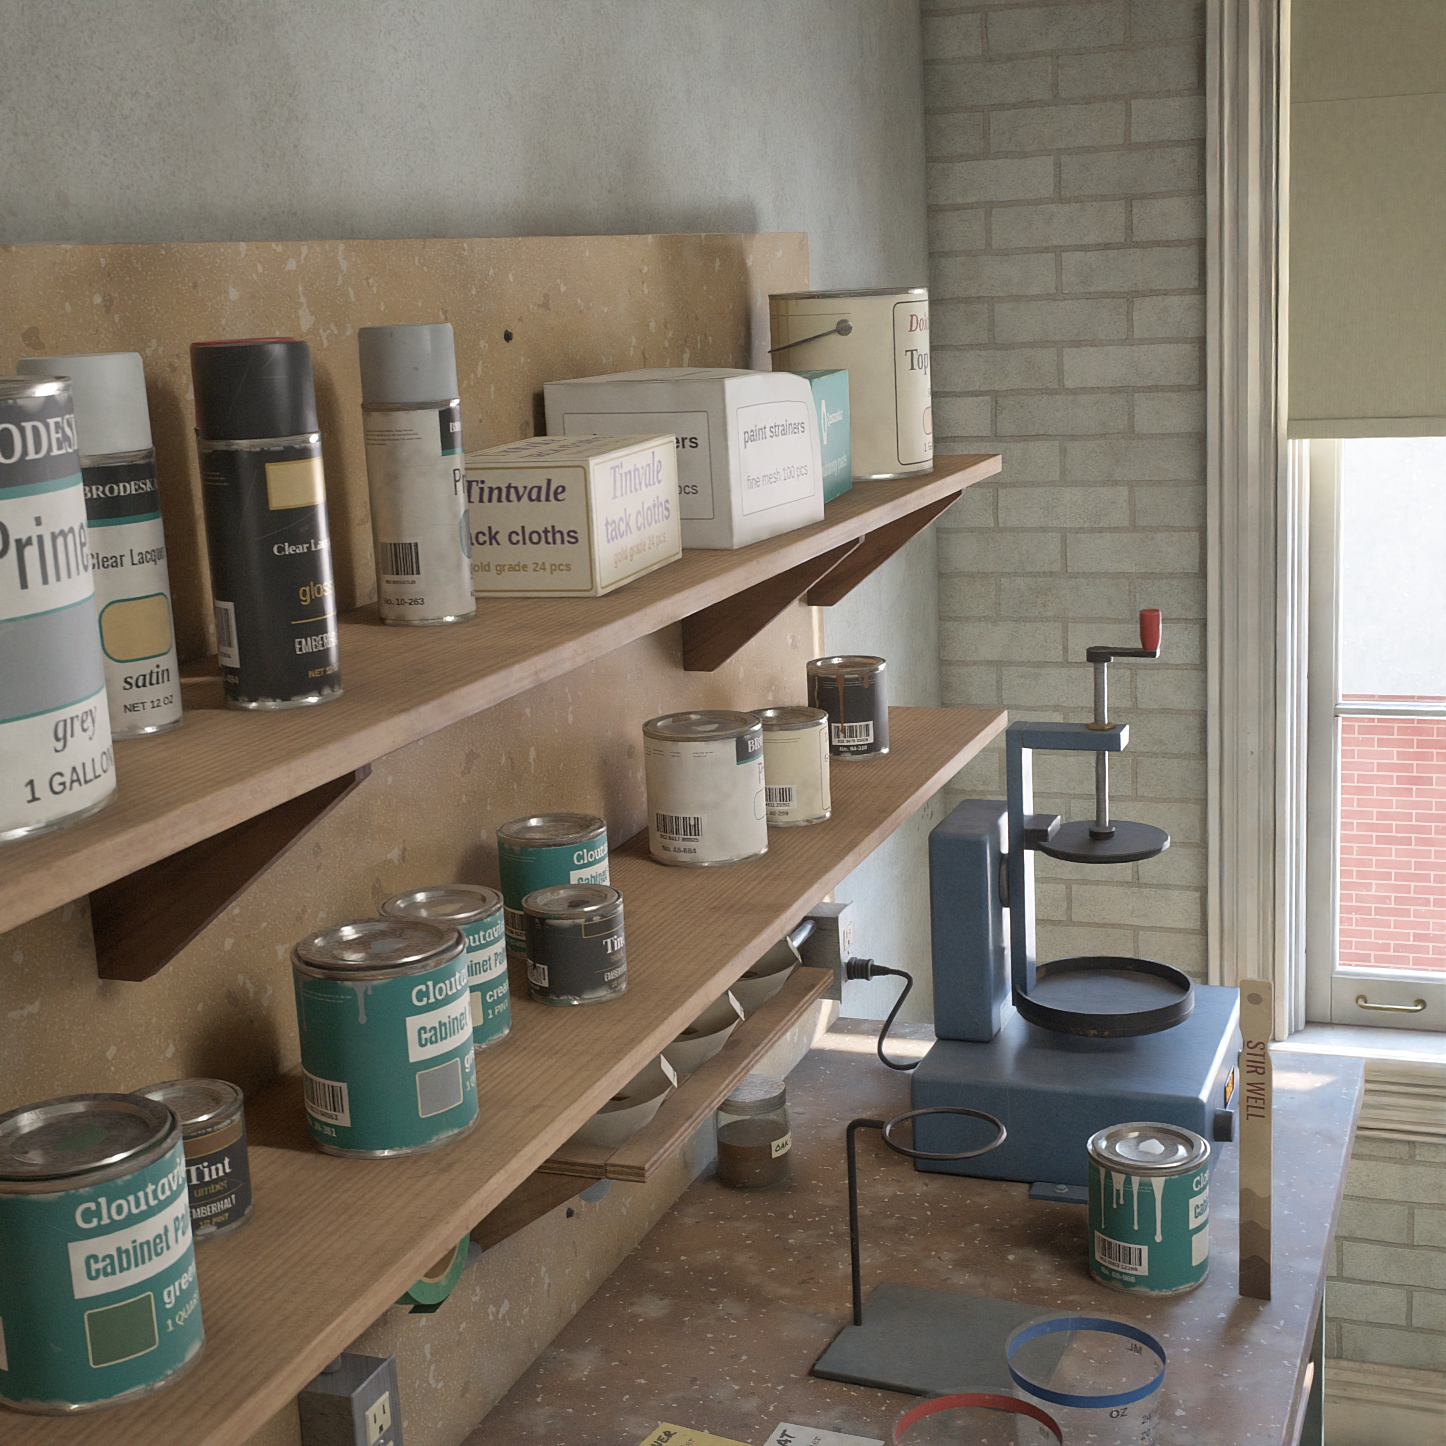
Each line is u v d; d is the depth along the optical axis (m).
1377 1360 3.256
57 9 1.289
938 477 2.224
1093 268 3.053
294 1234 1.219
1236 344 2.993
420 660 1.316
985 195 3.085
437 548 1.435
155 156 1.384
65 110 1.299
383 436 1.420
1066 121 3.023
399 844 1.615
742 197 2.399
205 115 1.434
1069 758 3.222
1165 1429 1.707
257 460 1.155
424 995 1.306
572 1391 1.811
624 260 1.979
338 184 1.595
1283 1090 2.370
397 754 1.608
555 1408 1.786
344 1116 1.315
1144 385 3.064
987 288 3.113
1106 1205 1.926
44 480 0.925
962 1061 2.207
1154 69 2.966
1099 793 2.218
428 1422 1.685
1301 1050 3.138
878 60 2.872
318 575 1.185
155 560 1.127
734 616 2.116
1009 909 2.264
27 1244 1.016
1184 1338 1.847
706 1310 1.939
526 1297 1.846
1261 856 3.138
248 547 1.165
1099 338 3.072
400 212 1.683
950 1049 2.242
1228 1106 2.249
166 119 1.394
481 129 1.807
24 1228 1.014
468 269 1.692
